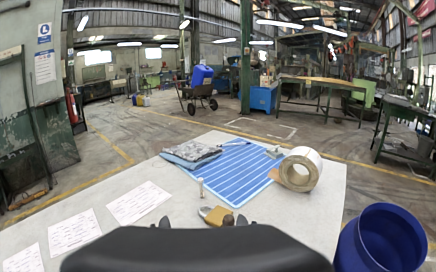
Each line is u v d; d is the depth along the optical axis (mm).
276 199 389
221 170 508
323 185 419
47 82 1339
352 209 1141
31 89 1167
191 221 333
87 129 3254
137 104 5231
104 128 3265
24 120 1157
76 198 352
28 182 1247
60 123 1614
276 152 571
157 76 10318
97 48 7053
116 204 358
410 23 4085
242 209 365
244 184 444
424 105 2301
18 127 1091
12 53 765
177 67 11717
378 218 495
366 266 278
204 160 532
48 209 284
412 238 304
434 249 391
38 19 921
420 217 751
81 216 298
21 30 775
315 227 294
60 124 1617
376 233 508
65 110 1644
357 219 434
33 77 1151
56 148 1608
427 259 374
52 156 1565
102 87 7997
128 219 320
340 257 381
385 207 445
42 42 1104
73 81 4045
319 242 258
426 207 805
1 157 853
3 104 846
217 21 9405
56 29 1200
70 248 210
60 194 1260
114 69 8290
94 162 1939
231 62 9263
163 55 10715
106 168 1825
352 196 1288
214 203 385
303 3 4861
